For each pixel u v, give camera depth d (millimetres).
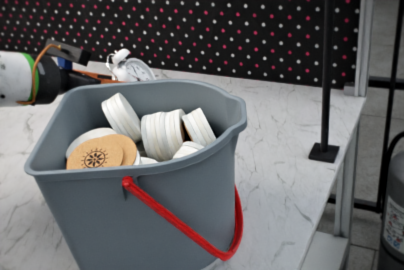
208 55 1546
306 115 1305
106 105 917
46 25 1794
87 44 1752
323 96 1059
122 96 959
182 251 841
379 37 3536
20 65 904
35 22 1811
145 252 837
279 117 1311
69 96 960
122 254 841
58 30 1780
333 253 1559
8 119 1467
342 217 1586
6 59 890
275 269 870
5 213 1086
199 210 808
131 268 861
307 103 1359
